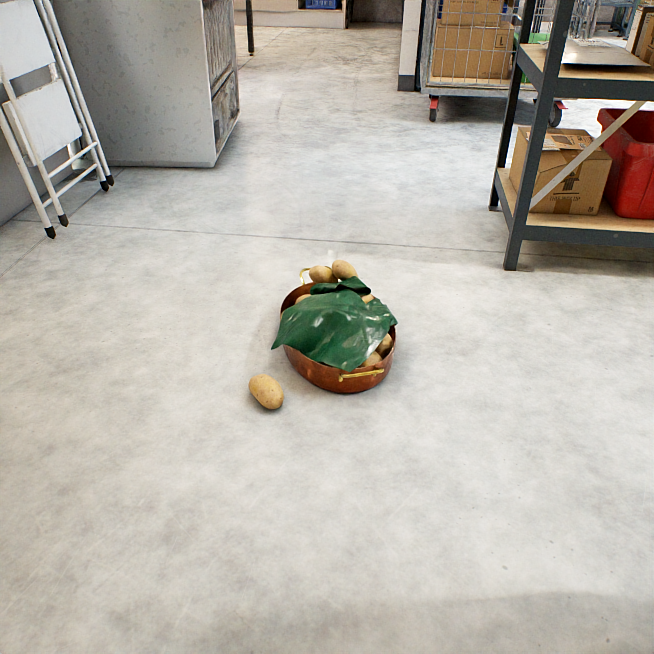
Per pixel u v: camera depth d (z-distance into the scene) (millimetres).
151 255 1945
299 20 5906
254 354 1514
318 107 3474
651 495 1158
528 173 1709
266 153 2792
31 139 1861
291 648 908
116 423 1303
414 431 1294
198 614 950
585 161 1767
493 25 3155
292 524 1093
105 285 1785
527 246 2032
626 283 1833
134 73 2377
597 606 969
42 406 1345
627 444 1270
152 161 2612
